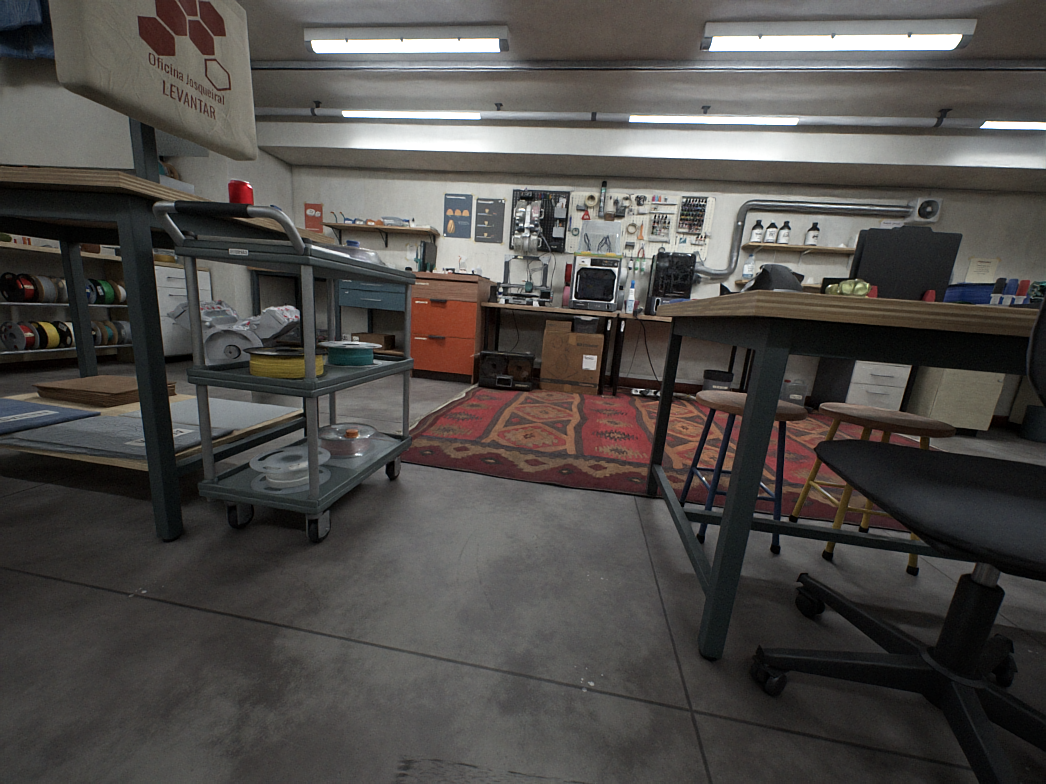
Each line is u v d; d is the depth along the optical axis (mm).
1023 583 1170
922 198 3214
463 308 3347
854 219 3411
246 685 678
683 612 936
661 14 2056
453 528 1209
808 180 3332
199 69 842
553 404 2953
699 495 1579
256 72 2927
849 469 670
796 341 668
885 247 1205
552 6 2063
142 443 1081
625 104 2943
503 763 594
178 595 861
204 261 3568
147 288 910
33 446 1027
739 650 839
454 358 3445
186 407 1461
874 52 2200
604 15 2095
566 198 3706
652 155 3124
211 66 865
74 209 884
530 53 2453
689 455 2051
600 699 706
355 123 3420
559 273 3870
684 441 2283
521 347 4070
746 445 709
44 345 2577
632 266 3756
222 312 3277
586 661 781
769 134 2978
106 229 1512
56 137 890
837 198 3400
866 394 3150
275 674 702
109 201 867
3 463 1378
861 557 1237
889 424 1087
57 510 1132
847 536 1089
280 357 996
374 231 4038
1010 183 3062
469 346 3403
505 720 656
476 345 3459
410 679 713
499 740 625
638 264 3698
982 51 2126
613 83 2693
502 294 3694
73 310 1601
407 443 1484
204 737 595
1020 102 2532
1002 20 1916
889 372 3095
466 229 3920
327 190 4058
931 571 1192
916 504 535
